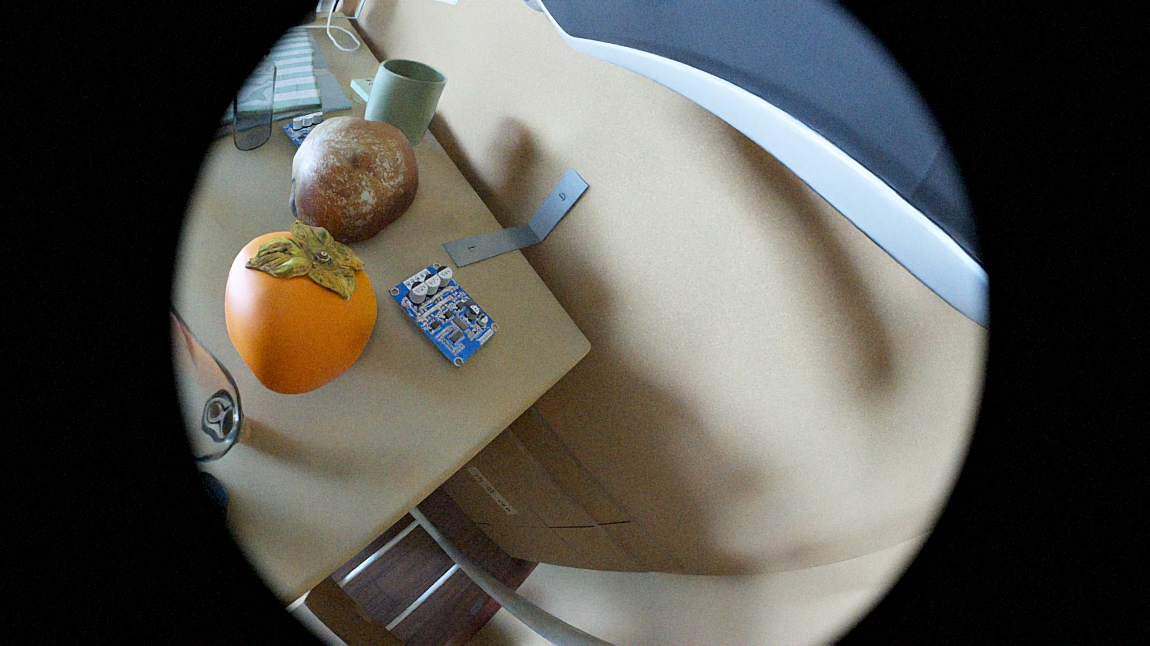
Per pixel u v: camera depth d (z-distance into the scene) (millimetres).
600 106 181
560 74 182
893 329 120
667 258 206
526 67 192
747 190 155
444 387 143
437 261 179
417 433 122
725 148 151
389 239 161
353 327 85
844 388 156
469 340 161
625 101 170
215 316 62
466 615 496
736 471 242
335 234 121
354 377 112
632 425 294
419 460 115
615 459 335
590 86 177
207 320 57
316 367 70
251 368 50
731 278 185
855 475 163
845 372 153
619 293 241
